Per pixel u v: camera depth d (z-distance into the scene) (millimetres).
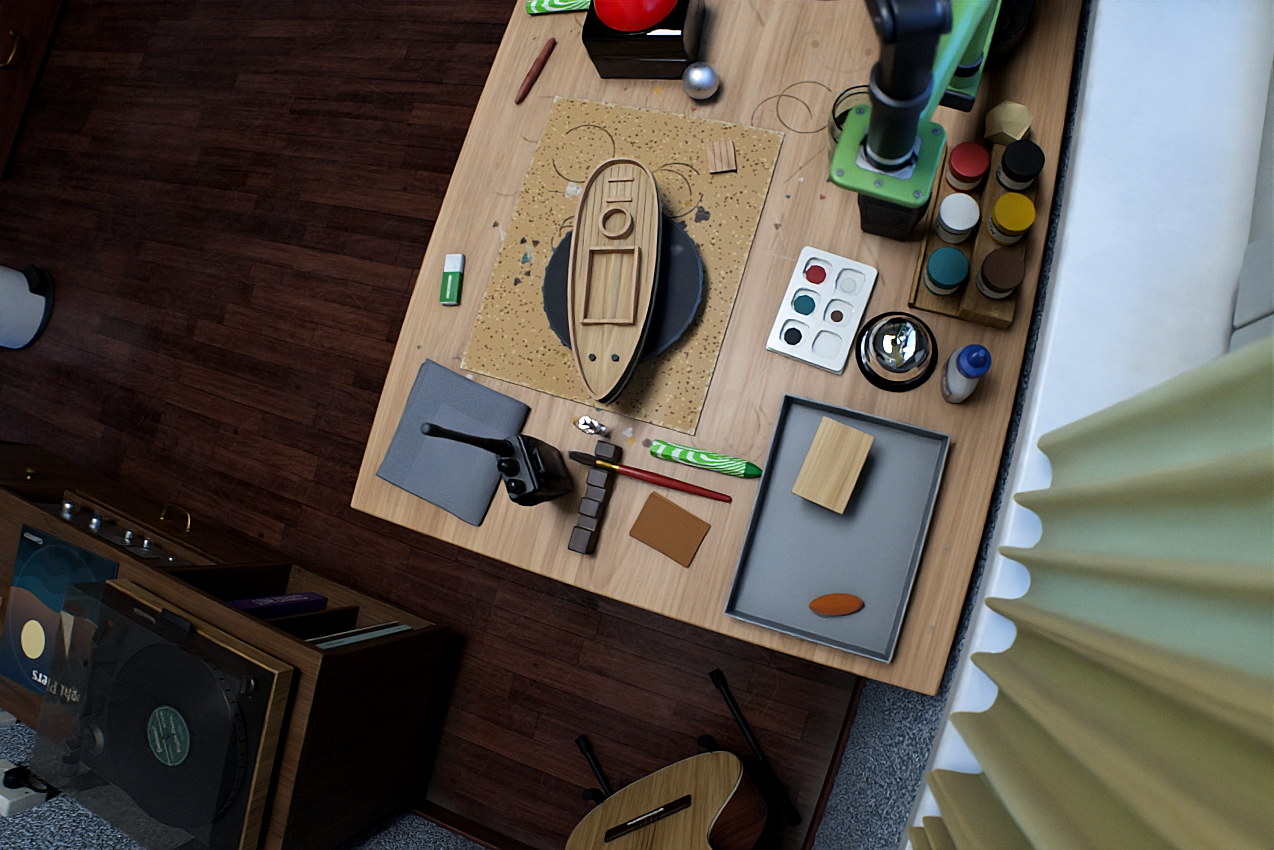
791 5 796
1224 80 468
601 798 1320
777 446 741
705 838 1026
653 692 1485
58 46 2231
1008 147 648
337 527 1700
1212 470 203
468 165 867
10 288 1936
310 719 1061
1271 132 443
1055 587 393
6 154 2168
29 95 2191
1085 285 478
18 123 2180
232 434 1809
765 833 1398
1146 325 465
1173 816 175
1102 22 494
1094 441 361
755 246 773
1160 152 474
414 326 857
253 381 1811
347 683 1145
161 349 1909
